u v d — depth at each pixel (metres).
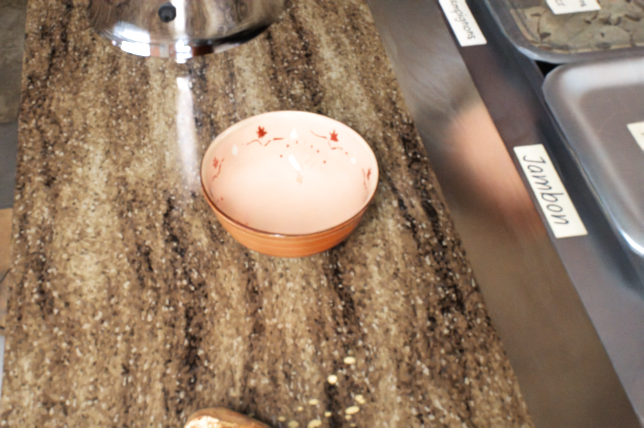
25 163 0.927
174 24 1.022
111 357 0.758
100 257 0.836
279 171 0.875
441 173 0.768
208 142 0.941
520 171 0.597
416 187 0.887
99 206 0.881
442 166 0.763
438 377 0.736
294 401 0.724
